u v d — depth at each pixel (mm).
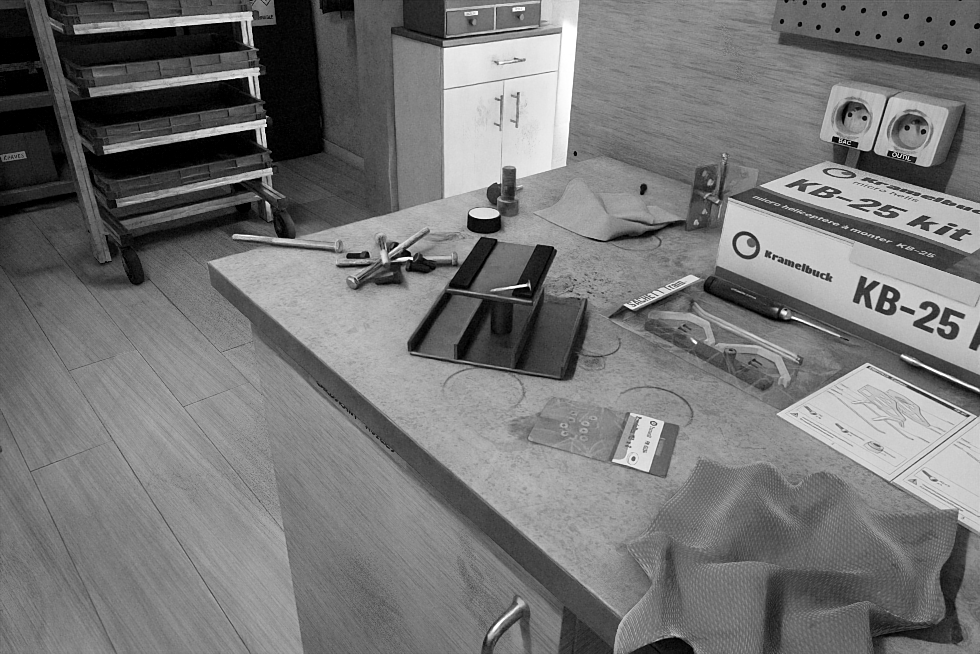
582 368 716
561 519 545
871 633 462
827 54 959
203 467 1844
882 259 731
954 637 468
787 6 956
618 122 1255
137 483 1790
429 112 2792
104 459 1859
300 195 3432
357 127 3650
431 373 702
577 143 1341
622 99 1233
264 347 925
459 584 712
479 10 2651
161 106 2874
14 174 3111
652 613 448
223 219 3169
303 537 1056
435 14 2601
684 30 1105
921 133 879
